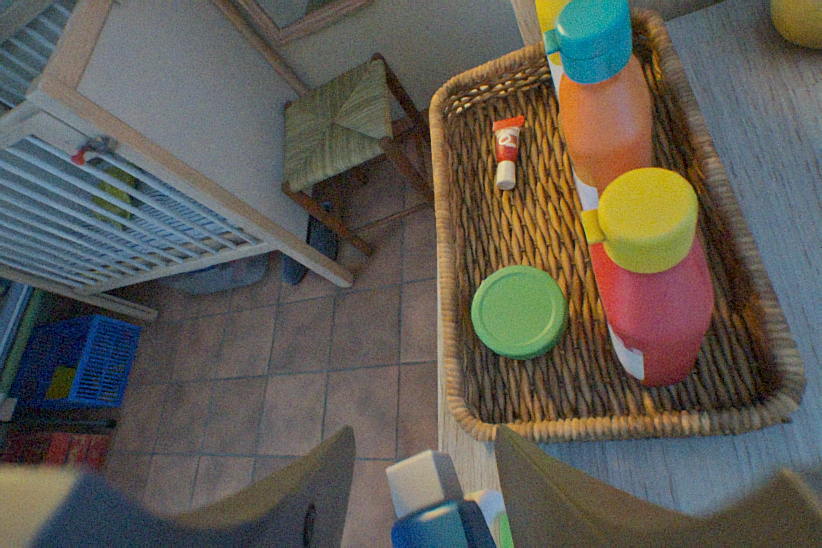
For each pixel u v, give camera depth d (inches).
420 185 46.02
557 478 3.48
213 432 59.35
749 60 12.97
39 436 63.89
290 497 3.25
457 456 12.62
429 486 5.14
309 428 52.52
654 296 6.72
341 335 55.46
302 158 45.56
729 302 10.78
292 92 53.54
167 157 35.70
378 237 58.74
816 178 11.08
